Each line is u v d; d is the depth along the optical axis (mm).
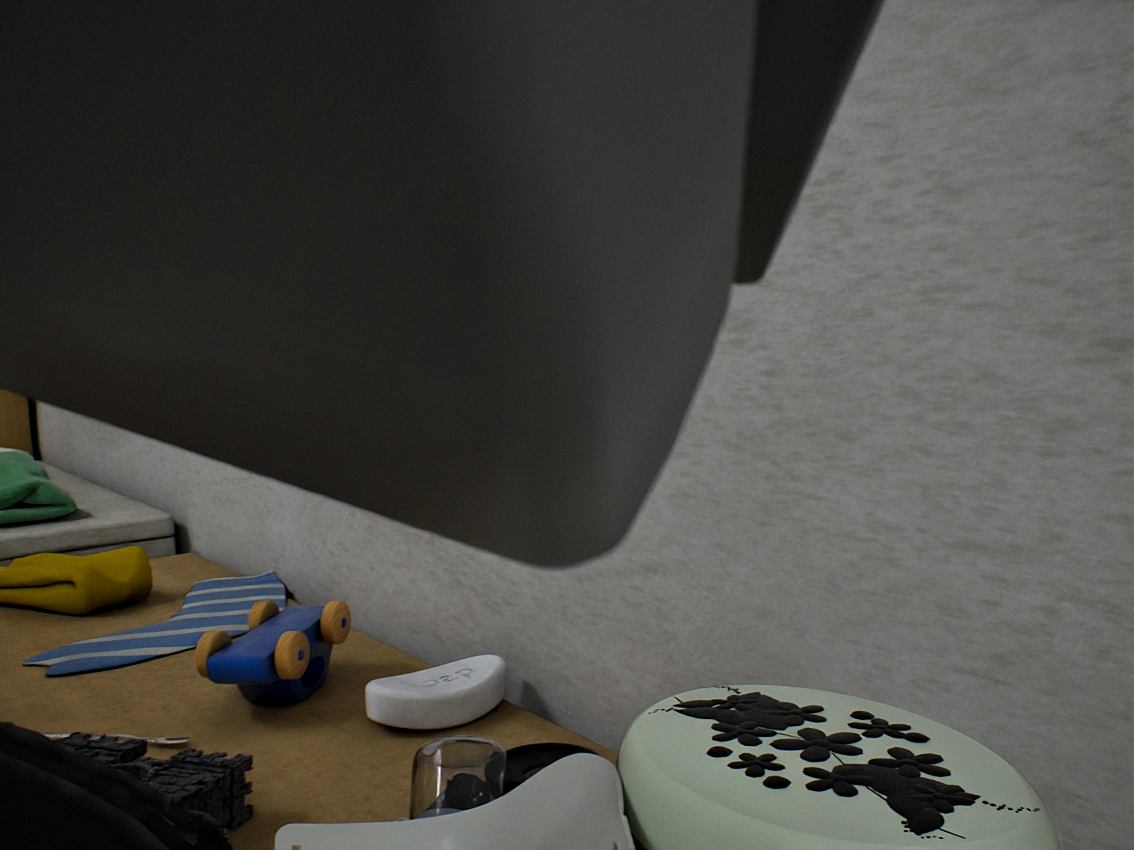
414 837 418
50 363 60
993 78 412
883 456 470
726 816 306
